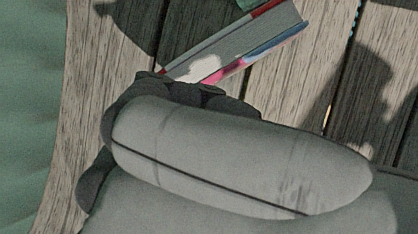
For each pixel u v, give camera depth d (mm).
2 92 382
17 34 376
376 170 74
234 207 67
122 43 394
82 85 396
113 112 70
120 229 67
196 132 68
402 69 470
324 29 437
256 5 411
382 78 468
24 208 441
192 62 234
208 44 231
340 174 68
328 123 480
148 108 69
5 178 400
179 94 110
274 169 66
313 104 460
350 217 64
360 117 477
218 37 231
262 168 66
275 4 233
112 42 391
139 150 66
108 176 73
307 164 67
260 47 238
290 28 241
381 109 479
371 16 444
